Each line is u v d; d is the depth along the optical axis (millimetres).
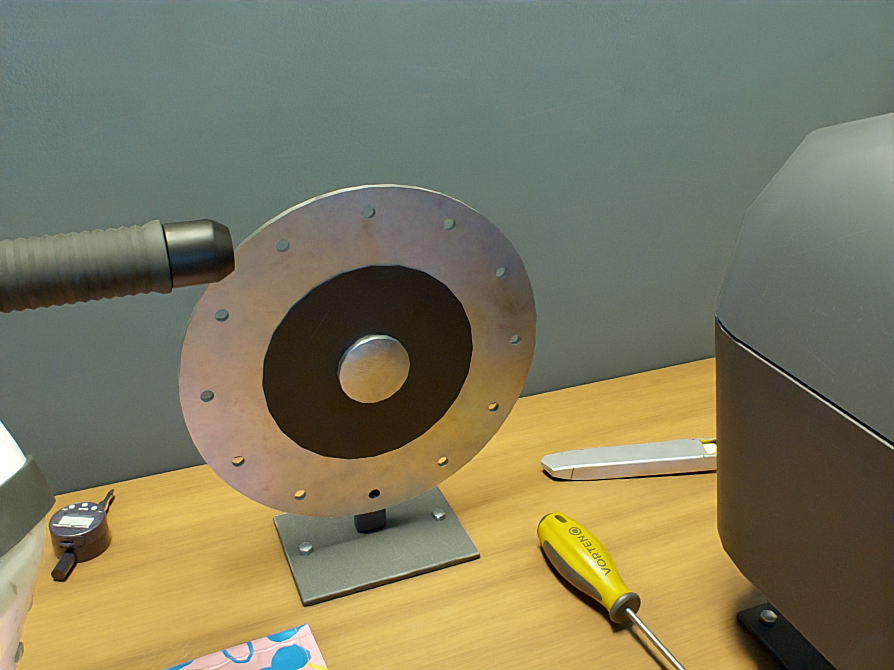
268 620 590
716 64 773
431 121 689
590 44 714
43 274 366
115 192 618
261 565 637
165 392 705
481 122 707
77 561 634
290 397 573
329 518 677
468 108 697
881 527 398
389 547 649
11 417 663
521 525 684
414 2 641
